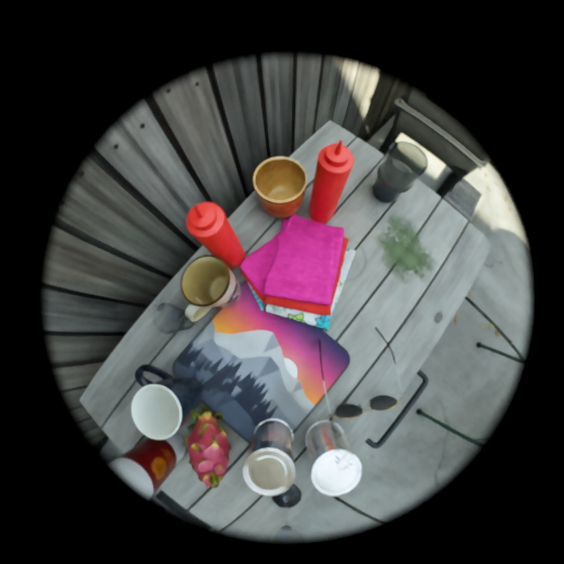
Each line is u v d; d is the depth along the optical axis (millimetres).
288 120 536
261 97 421
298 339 420
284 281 411
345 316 430
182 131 331
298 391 405
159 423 318
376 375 413
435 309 432
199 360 414
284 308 413
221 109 367
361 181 480
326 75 494
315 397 404
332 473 288
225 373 410
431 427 910
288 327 423
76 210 268
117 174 304
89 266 355
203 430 342
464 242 455
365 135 1137
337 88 591
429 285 443
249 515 370
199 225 279
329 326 427
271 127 507
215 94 337
